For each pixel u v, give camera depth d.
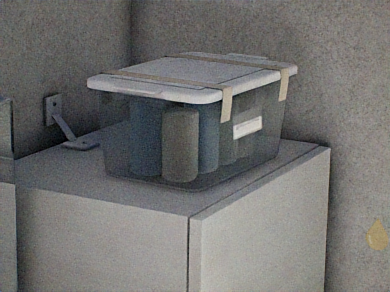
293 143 1.794
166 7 1.900
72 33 1.789
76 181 1.576
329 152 1.780
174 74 1.592
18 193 1.559
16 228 1.574
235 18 1.843
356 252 1.830
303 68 1.805
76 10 1.790
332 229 1.842
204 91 1.493
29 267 1.578
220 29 1.860
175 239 1.452
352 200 1.814
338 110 1.792
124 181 1.579
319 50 1.785
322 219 1.793
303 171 1.698
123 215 1.483
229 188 1.554
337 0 1.753
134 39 1.943
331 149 1.812
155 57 1.931
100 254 1.514
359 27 1.745
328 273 1.863
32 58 1.707
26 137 1.720
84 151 1.729
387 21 1.722
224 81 1.554
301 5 1.783
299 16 1.789
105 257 1.511
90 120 1.867
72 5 1.778
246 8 1.830
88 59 1.838
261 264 1.609
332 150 1.812
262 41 1.829
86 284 1.537
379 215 1.797
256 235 1.580
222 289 1.508
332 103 1.794
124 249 1.494
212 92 1.488
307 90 1.810
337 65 1.776
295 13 1.791
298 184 1.688
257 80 1.580
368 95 1.762
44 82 1.742
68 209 1.524
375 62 1.745
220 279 1.499
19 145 1.708
